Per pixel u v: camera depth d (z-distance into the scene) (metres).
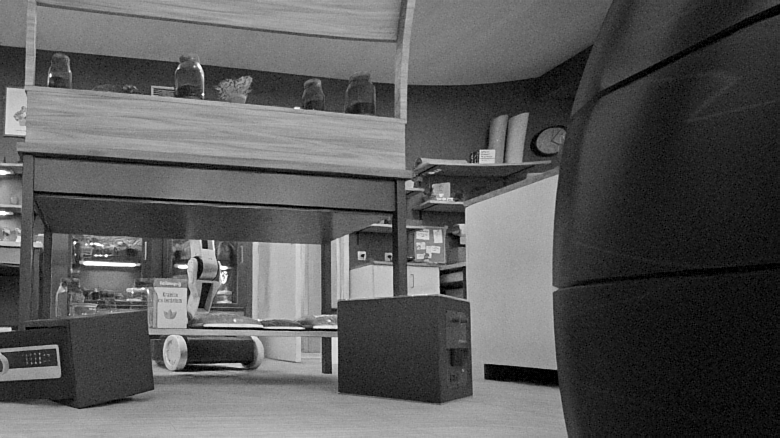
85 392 1.158
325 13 1.835
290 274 3.476
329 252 2.420
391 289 4.000
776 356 0.057
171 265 3.700
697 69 0.062
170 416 1.058
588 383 0.064
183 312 2.022
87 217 1.926
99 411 1.117
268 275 3.980
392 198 1.826
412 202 4.526
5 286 3.931
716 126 0.060
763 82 0.060
